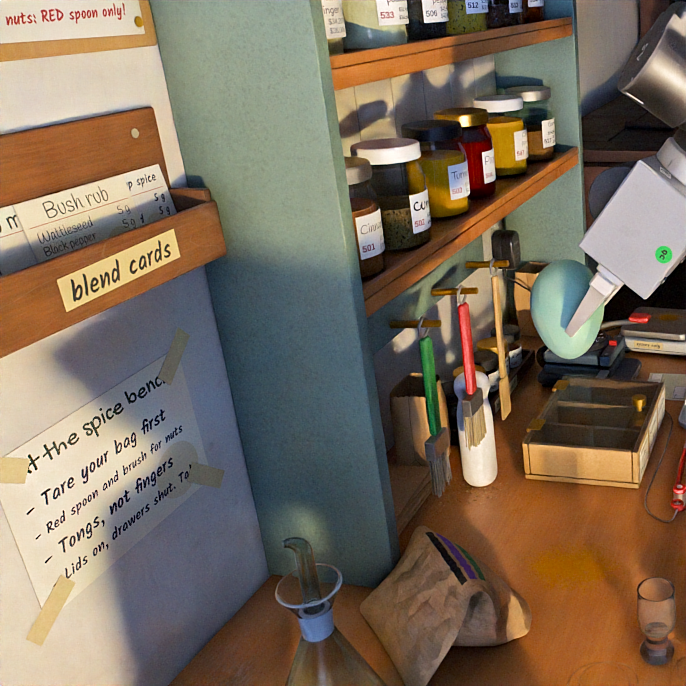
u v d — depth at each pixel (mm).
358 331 815
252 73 744
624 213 602
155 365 776
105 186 699
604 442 1153
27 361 653
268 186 780
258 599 915
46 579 676
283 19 720
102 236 690
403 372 1250
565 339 668
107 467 729
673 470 1130
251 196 787
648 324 1495
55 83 663
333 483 886
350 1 892
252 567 932
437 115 1167
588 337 674
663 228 598
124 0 710
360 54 796
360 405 843
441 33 1035
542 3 1363
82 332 700
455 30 1124
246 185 785
